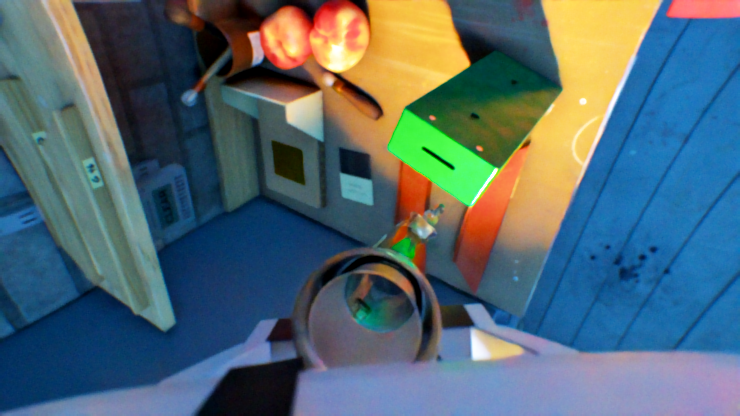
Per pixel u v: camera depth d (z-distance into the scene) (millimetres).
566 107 538
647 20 461
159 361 630
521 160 580
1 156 571
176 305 714
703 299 1452
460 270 731
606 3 471
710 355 68
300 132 782
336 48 592
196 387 68
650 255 1469
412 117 372
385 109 686
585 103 525
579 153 556
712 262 1386
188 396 65
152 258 558
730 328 1458
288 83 753
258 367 71
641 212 1419
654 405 55
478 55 567
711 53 1162
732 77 1165
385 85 665
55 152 472
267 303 729
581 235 1565
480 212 654
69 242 595
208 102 781
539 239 644
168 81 714
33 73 452
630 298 1578
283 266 804
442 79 610
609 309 1643
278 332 108
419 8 581
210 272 780
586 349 1785
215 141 825
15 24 418
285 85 743
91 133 453
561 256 1647
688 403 56
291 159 830
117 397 68
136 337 660
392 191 759
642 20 462
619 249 1514
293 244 857
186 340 661
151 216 744
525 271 684
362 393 61
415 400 59
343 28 577
